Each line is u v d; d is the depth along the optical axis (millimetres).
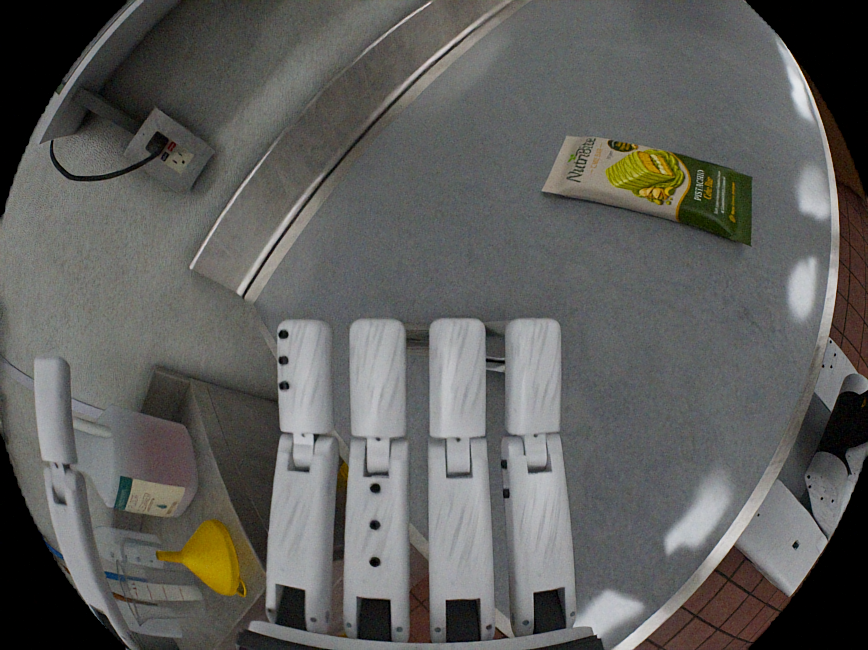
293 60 408
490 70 427
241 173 461
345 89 468
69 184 248
